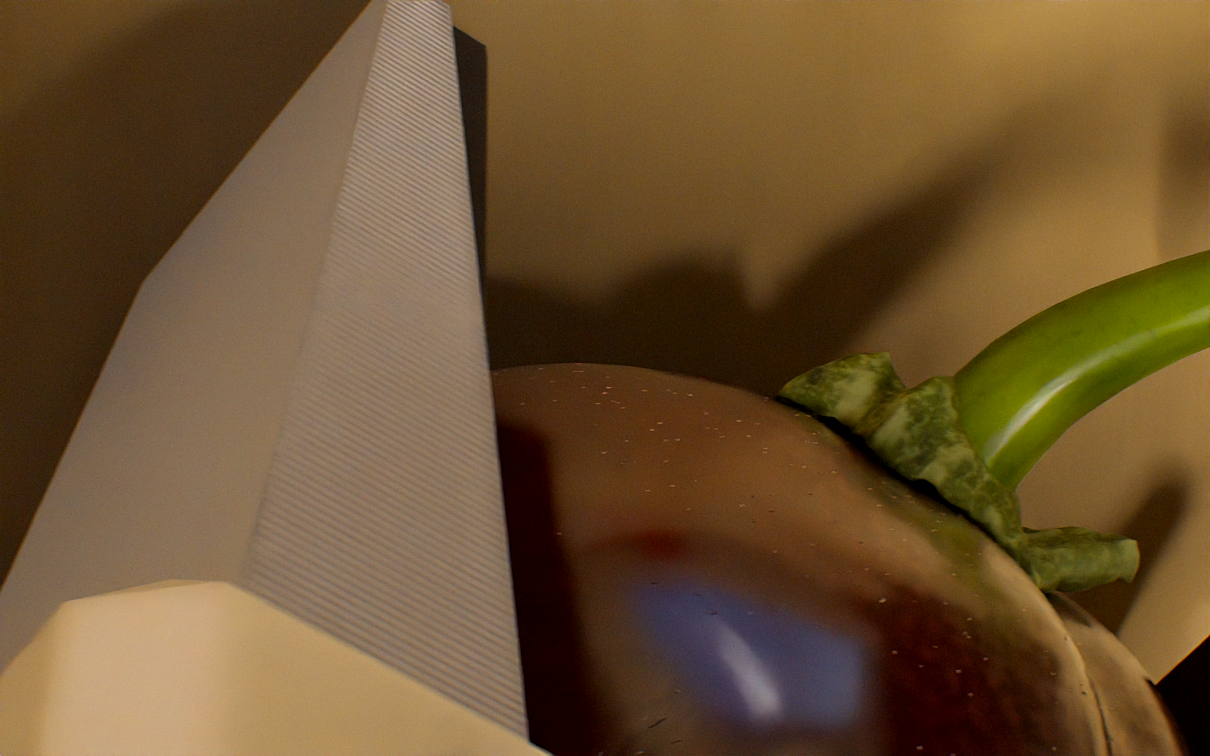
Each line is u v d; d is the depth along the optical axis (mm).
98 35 124
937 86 132
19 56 124
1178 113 135
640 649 106
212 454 93
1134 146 135
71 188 126
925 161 133
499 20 127
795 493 110
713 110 131
